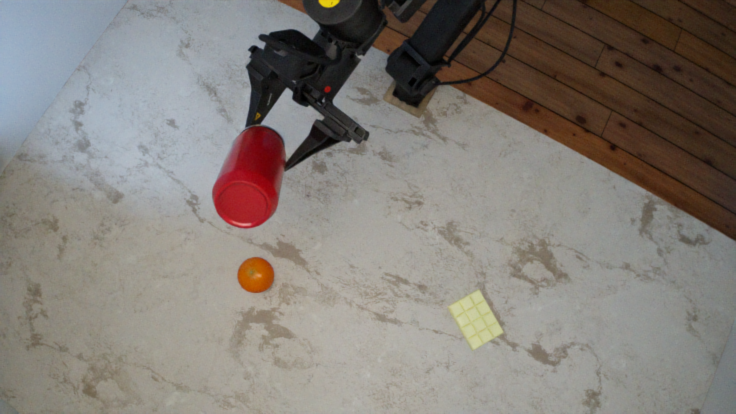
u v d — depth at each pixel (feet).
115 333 2.628
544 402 2.545
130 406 2.538
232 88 2.968
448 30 2.310
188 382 2.570
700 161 5.494
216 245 2.744
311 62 1.484
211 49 3.032
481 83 5.711
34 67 2.684
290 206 2.796
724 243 2.743
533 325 2.640
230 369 2.587
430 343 2.620
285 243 2.747
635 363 2.588
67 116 2.930
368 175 2.839
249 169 1.482
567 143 5.539
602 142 5.543
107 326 2.637
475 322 2.612
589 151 5.517
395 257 2.729
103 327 2.635
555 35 5.869
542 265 2.717
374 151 2.872
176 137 2.894
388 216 2.783
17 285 2.686
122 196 2.810
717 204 5.371
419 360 2.600
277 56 1.436
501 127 2.909
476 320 2.619
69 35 2.810
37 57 2.668
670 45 5.855
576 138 5.554
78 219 2.778
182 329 2.635
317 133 1.672
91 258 2.725
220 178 1.482
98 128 2.910
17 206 2.796
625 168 5.470
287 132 2.900
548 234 2.758
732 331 2.604
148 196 2.810
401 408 2.542
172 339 2.623
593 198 2.807
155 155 2.868
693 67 5.785
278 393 2.560
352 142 2.885
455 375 2.581
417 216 2.783
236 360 2.599
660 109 5.646
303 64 1.426
